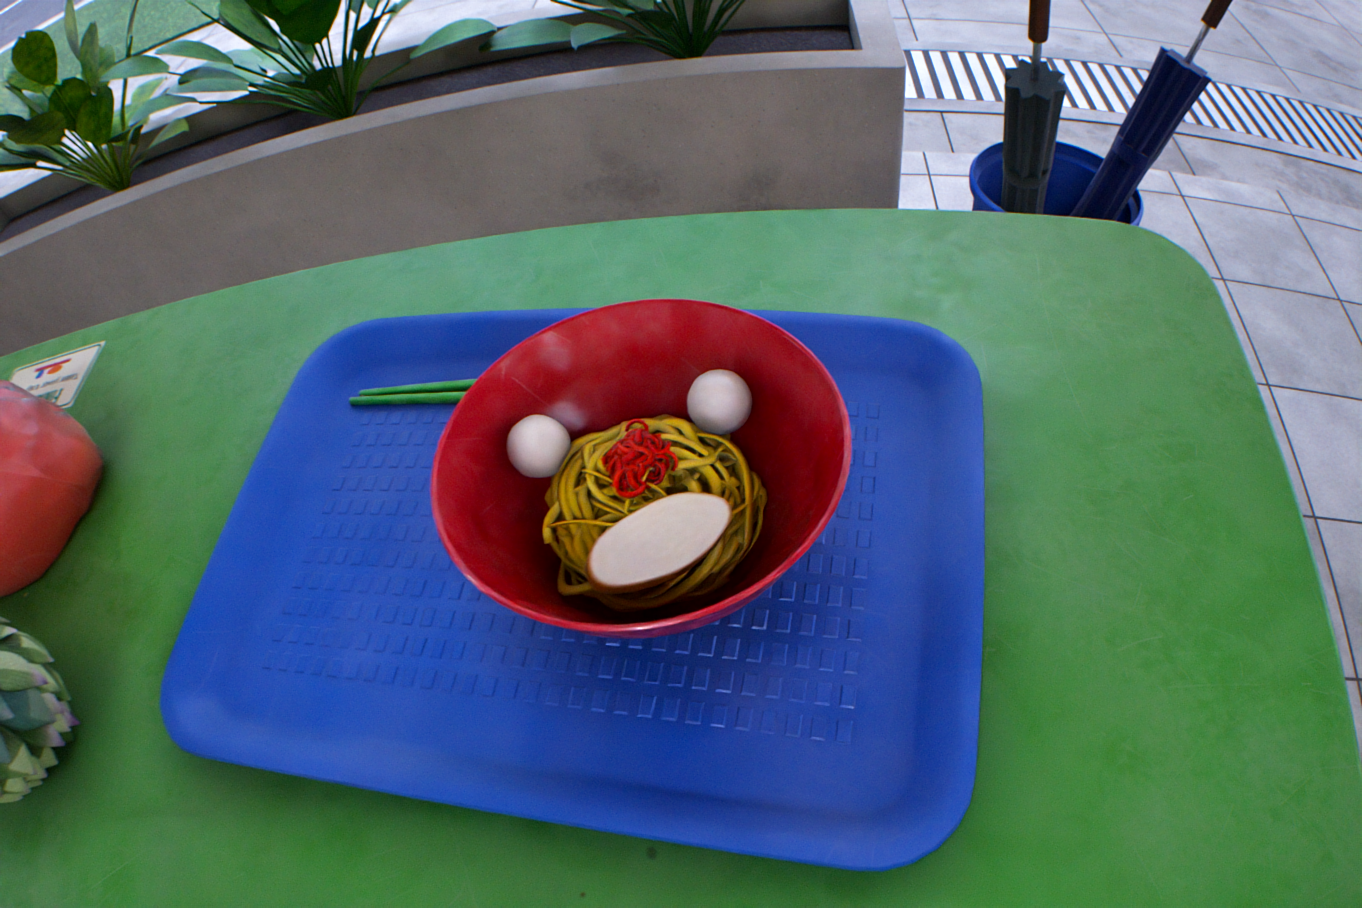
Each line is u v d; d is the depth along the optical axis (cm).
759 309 45.3
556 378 38.2
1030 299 42.1
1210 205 135.9
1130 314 40.5
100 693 45.1
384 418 47.0
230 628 43.4
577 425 39.8
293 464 46.7
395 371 48.5
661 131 108.6
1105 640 34.4
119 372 57.3
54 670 42.9
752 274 46.5
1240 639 33.0
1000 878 31.9
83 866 41.1
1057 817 32.2
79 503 49.8
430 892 36.6
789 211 48.3
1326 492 109.1
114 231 127.9
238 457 49.7
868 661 35.8
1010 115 71.2
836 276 45.3
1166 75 67.5
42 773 41.1
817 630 36.8
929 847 30.7
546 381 38.1
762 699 36.1
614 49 117.3
